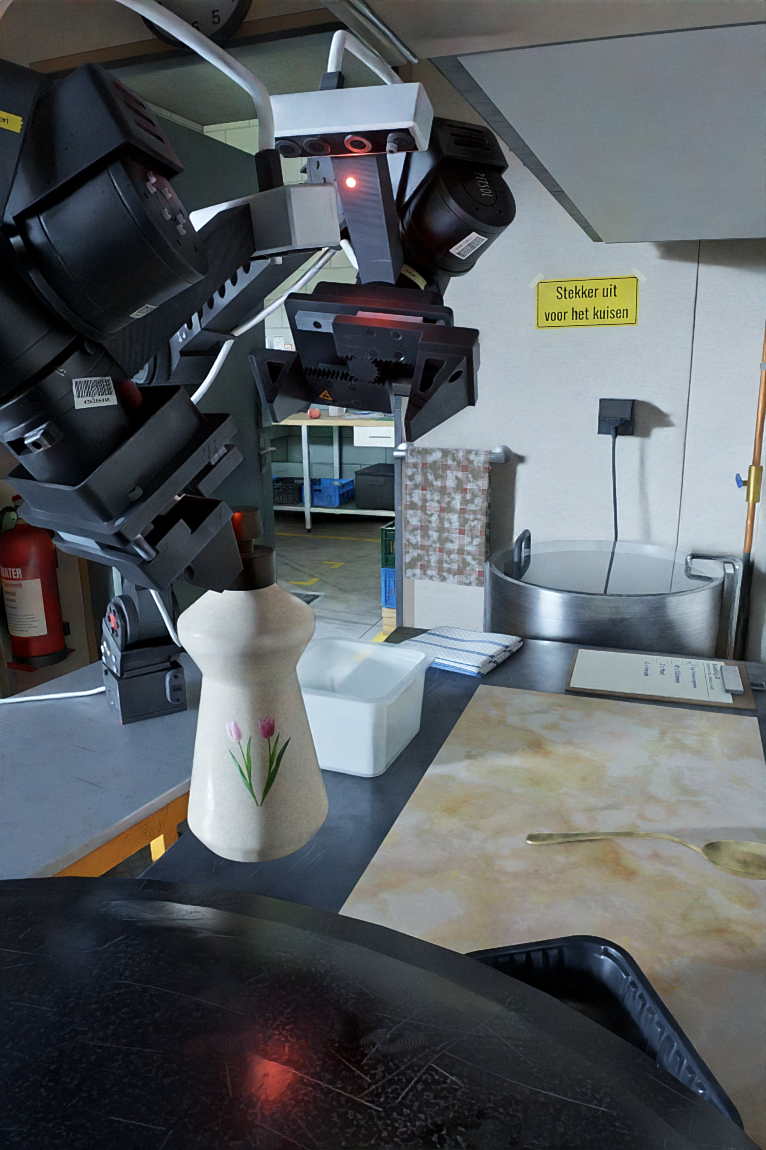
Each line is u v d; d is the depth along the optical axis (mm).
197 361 867
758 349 1593
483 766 912
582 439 1756
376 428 6033
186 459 320
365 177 460
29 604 2214
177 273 289
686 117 669
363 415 6431
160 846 1533
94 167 270
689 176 908
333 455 6943
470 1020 165
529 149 799
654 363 1666
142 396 342
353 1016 158
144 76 5313
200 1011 157
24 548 2176
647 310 1645
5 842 868
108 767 1028
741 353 1605
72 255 275
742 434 1644
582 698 1083
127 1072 139
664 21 453
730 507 1688
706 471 1686
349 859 753
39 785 985
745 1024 550
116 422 323
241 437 2947
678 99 619
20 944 178
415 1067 146
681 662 1195
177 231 293
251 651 376
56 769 1023
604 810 820
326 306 495
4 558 2185
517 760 924
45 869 826
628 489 1750
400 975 179
